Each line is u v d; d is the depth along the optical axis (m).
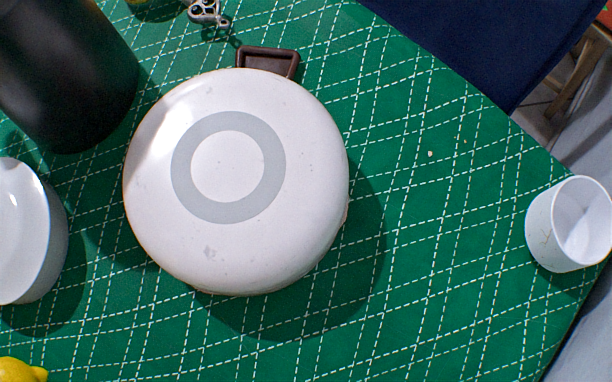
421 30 0.848
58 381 0.417
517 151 0.470
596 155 0.791
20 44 0.303
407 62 0.492
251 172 0.375
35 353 0.424
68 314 0.436
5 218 0.393
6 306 0.436
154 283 0.446
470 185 0.468
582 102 1.201
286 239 0.362
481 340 0.430
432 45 0.852
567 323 0.426
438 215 0.461
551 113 1.292
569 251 0.443
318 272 0.441
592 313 0.439
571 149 1.013
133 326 0.435
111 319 0.436
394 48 0.496
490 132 0.471
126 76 0.464
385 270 0.448
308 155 0.378
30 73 0.335
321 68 0.501
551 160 0.471
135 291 0.444
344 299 0.442
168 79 0.500
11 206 0.397
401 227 0.458
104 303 0.440
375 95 0.493
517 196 0.465
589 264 0.377
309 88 0.495
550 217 0.386
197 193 0.371
